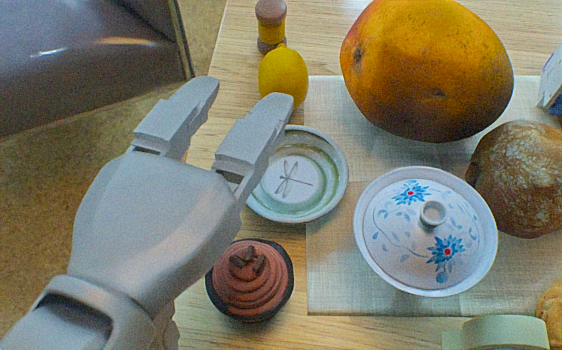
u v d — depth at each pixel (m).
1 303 1.286
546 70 0.496
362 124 0.488
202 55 1.673
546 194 0.393
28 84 1.078
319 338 0.394
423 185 0.371
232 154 0.307
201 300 0.409
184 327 0.399
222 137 0.483
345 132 0.484
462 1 0.567
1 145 1.513
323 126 0.488
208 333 0.396
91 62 1.095
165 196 0.281
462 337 0.388
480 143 0.443
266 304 0.367
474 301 0.406
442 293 0.341
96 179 0.298
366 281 0.414
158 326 0.306
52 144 1.513
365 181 0.458
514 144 0.409
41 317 0.243
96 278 0.257
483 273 0.346
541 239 0.430
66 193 1.434
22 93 1.083
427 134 0.421
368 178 0.460
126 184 0.288
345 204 0.448
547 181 0.391
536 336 0.341
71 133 1.531
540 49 0.532
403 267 0.346
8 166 1.478
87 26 1.092
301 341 0.393
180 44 1.122
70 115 1.178
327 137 0.453
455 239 0.346
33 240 1.367
